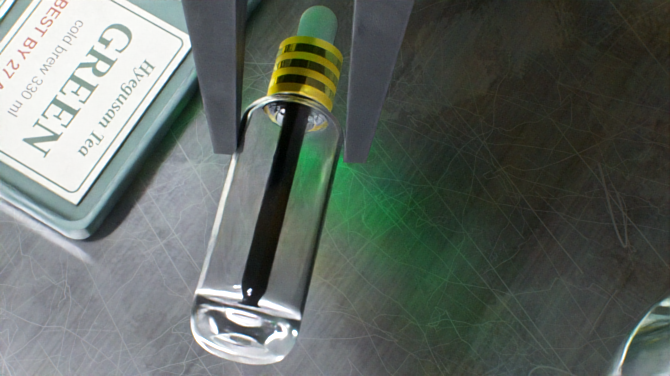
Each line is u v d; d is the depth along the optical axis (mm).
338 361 485
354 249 499
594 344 486
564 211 503
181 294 494
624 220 502
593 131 514
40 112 513
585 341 486
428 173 509
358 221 503
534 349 486
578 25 530
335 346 487
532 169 509
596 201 505
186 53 521
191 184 509
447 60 525
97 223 495
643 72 522
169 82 519
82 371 485
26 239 502
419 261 497
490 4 533
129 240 501
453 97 520
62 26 525
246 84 523
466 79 522
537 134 514
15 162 506
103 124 511
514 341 487
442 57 526
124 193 508
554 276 495
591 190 506
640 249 498
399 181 508
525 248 499
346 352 486
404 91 521
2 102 514
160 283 496
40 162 506
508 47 527
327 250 499
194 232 502
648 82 521
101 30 524
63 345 488
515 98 519
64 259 499
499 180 508
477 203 505
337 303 492
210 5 366
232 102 392
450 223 502
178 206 506
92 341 488
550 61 524
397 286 494
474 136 514
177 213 505
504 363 484
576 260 497
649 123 515
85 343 488
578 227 501
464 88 521
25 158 507
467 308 491
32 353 487
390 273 496
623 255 497
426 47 527
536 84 521
